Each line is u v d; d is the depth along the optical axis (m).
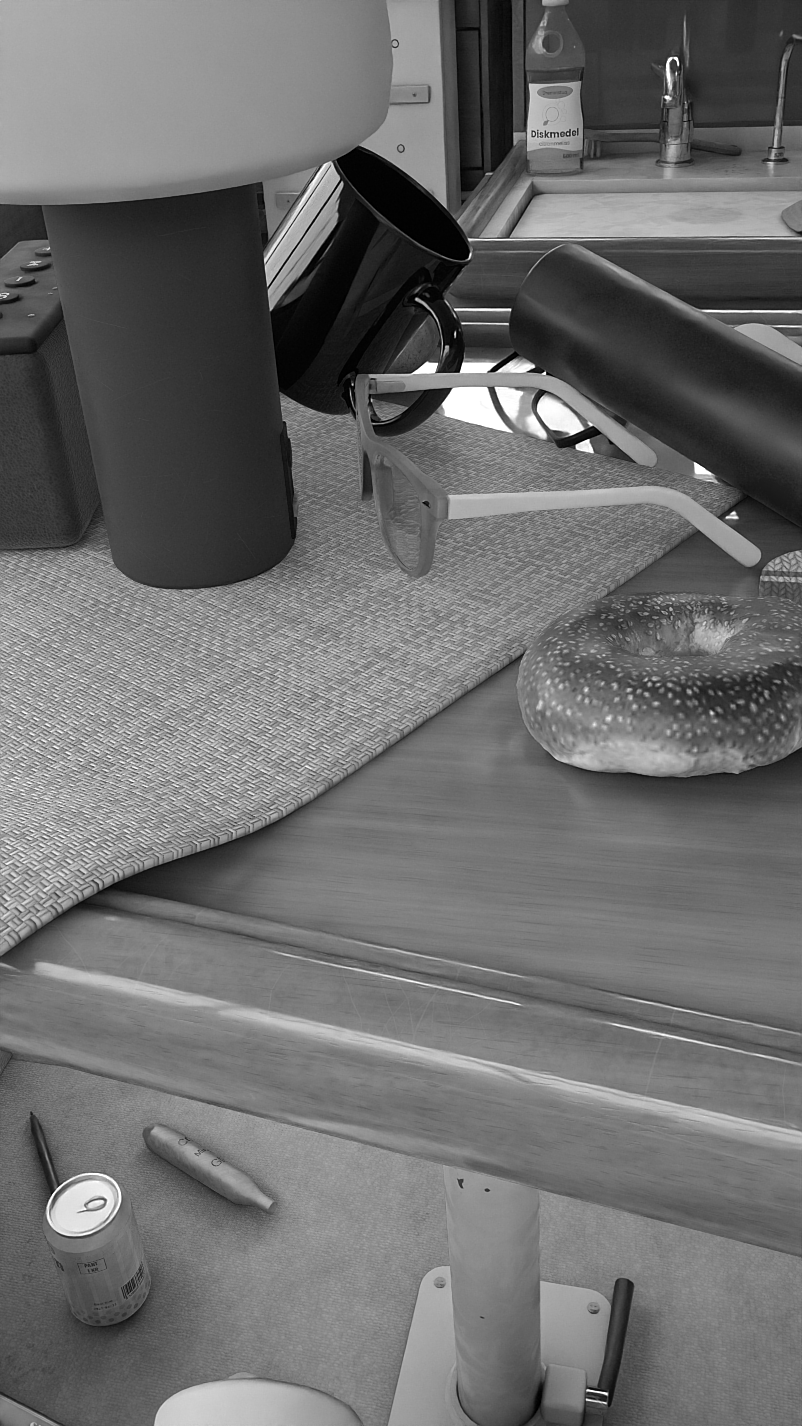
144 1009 0.334
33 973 0.344
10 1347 1.019
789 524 0.554
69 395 0.552
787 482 0.523
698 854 0.380
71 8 0.373
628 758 0.400
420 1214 1.096
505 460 0.624
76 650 0.497
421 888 0.375
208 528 0.517
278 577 0.537
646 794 0.405
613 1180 0.301
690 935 0.352
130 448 0.501
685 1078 0.295
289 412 0.694
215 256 0.468
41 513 0.554
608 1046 0.302
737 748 0.392
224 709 0.455
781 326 0.735
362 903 0.371
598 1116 0.297
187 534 0.517
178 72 0.384
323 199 0.576
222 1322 1.026
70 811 0.394
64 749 0.440
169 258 0.461
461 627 0.494
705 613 0.445
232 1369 0.993
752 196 1.659
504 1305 0.852
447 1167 0.803
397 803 0.409
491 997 0.318
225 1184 1.105
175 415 0.491
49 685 0.476
